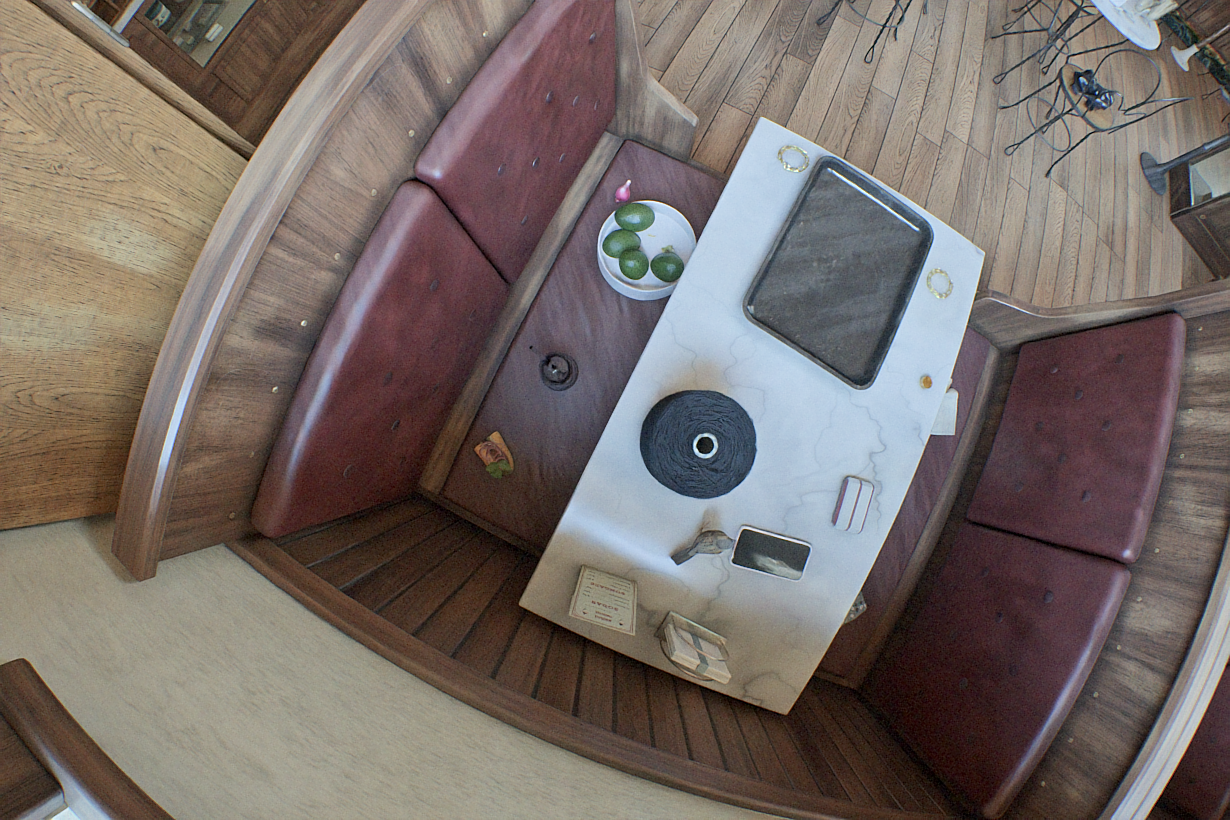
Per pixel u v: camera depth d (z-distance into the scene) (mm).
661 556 824
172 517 386
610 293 1120
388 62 404
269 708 336
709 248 846
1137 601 488
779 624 818
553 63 627
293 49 1511
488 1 480
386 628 550
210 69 1198
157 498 336
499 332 1152
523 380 1112
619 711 651
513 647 702
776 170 853
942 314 841
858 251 843
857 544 824
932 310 842
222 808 211
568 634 840
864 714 993
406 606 657
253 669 368
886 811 541
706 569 823
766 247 846
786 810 503
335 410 561
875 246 844
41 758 125
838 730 853
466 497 1102
